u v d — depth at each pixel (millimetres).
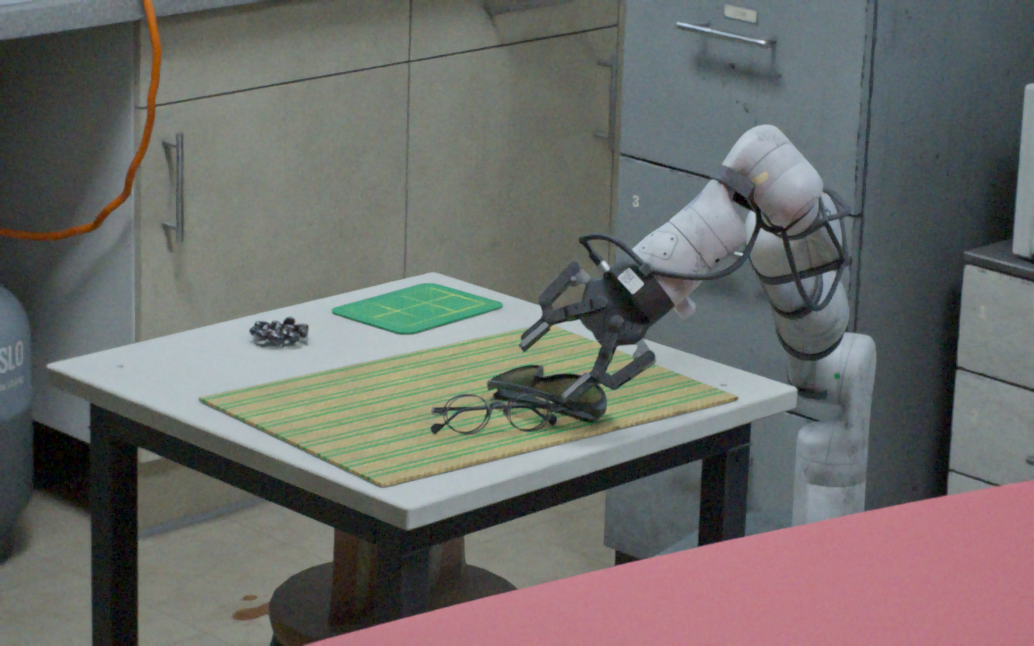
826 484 3972
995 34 4489
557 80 5344
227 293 4908
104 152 4782
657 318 3268
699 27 4435
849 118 4321
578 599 2790
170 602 4721
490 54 5213
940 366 4575
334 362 3512
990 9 4467
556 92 5349
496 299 3772
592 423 3320
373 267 5127
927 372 4555
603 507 5181
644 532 4758
